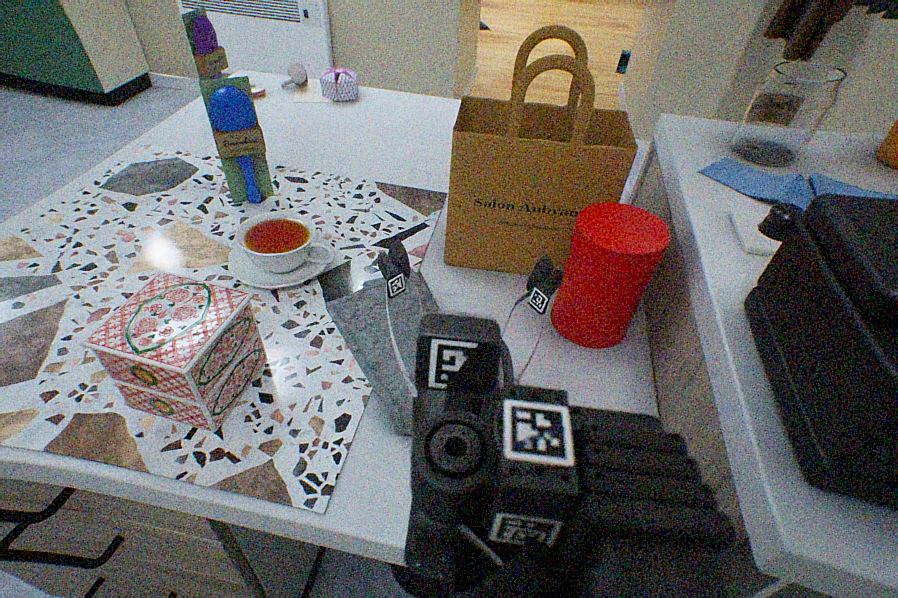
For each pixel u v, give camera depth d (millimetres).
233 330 513
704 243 561
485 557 246
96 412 541
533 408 234
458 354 305
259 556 754
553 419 230
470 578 268
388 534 464
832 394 336
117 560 779
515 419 229
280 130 1053
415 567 293
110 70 2694
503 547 246
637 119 2572
